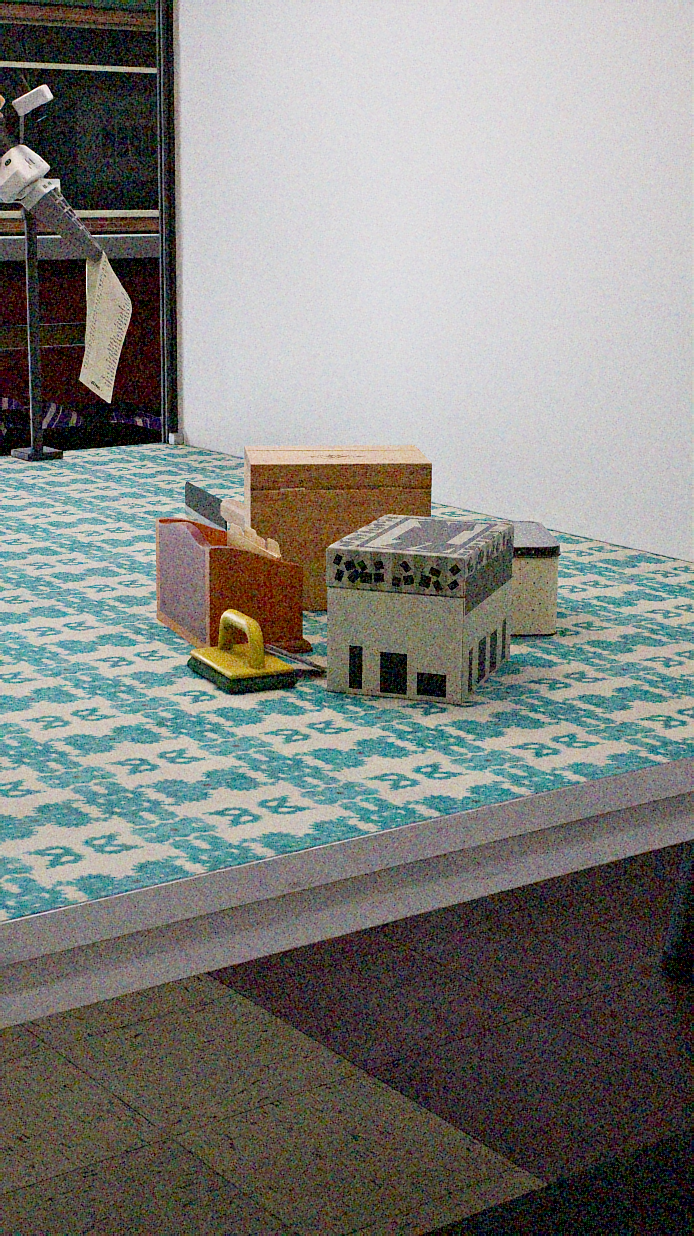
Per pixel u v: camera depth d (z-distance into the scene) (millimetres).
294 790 1411
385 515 1787
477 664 1675
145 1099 2490
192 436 3091
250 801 1386
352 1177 2305
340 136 2669
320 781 1432
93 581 2101
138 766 1463
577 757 1495
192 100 2962
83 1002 1224
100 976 1228
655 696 1669
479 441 2511
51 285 3940
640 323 2247
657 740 1542
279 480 1937
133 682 1697
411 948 2973
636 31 2193
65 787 1413
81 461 2930
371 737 1542
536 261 2378
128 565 2185
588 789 1441
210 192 2955
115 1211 2227
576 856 1462
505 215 2413
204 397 3046
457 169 2477
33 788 1410
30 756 1485
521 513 2462
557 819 1428
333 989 2824
